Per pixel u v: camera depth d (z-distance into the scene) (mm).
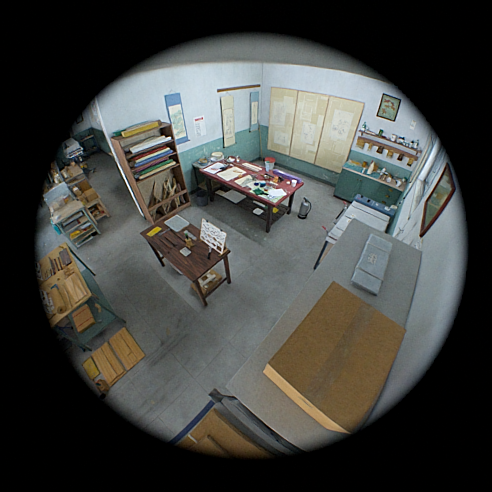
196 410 1902
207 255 2379
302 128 4609
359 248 1022
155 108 3040
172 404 1927
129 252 3449
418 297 757
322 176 5117
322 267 934
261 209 4026
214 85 3632
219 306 2776
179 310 2721
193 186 4666
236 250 3510
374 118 3506
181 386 2067
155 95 2908
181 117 3491
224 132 4458
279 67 4015
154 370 2167
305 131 4609
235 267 3250
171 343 2404
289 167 5623
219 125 4307
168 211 4187
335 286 638
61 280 2020
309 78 3798
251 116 4841
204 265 2275
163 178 3893
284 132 4993
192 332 2514
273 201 3206
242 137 5089
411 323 687
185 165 4180
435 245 856
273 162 5536
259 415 539
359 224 1157
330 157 4607
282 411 547
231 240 3682
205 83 3462
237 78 3933
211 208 4365
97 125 5788
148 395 1968
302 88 4038
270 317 2672
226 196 4283
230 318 2657
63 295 1888
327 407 406
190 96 3396
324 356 489
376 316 562
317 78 3697
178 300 2828
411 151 3397
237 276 3128
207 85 3519
